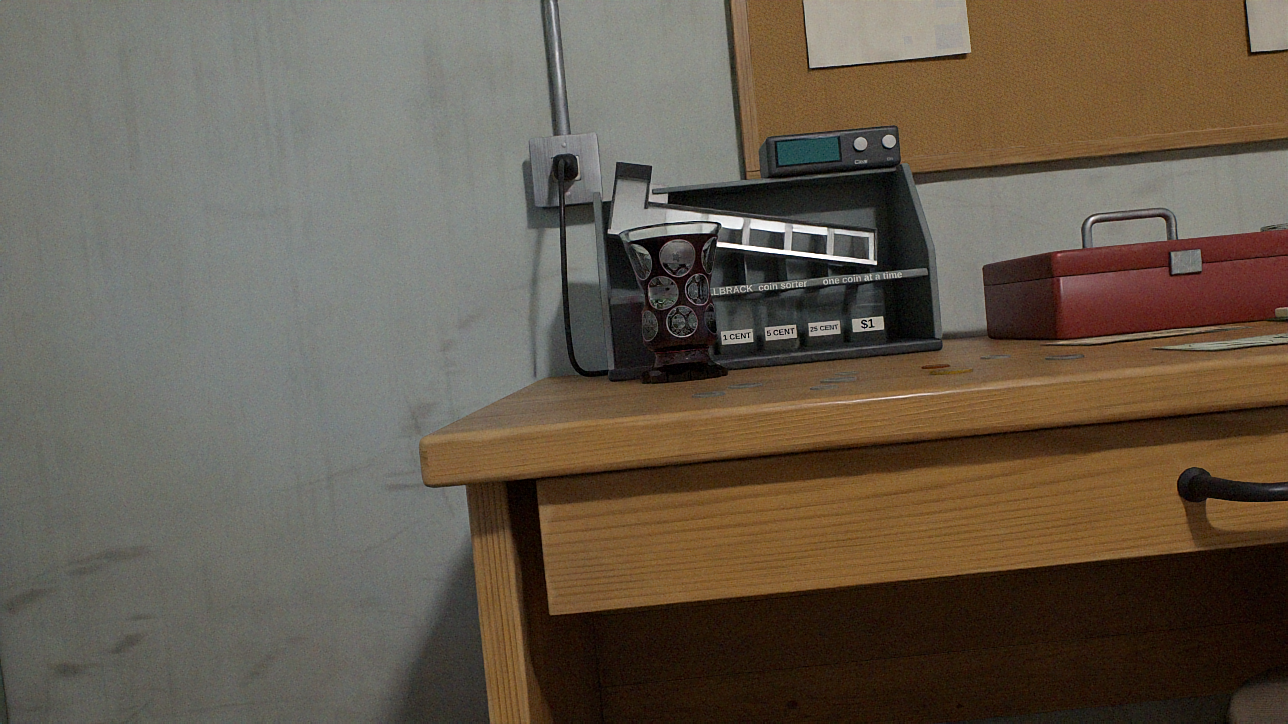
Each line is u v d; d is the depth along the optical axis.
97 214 1.122
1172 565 1.109
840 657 1.105
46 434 1.130
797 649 1.103
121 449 1.132
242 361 1.131
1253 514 0.532
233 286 1.128
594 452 0.498
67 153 1.118
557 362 1.139
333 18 1.119
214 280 1.127
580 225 1.134
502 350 1.137
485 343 1.137
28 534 1.134
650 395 0.644
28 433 1.129
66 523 1.134
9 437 1.129
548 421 0.515
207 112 1.120
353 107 1.123
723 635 1.101
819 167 0.942
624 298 0.878
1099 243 1.148
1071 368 0.536
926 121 1.122
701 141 1.133
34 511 1.133
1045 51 1.122
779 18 1.114
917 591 1.104
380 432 1.138
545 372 1.139
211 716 1.146
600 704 1.090
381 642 1.147
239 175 1.123
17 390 1.127
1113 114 1.126
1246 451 0.531
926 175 1.140
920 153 1.123
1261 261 0.855
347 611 1.145
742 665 1.103
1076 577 1.107
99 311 1.126
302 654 1.146
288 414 1.135
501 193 1.130
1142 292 0.854
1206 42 1.125
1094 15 1.121
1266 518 0.533
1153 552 0.532
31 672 1.140
